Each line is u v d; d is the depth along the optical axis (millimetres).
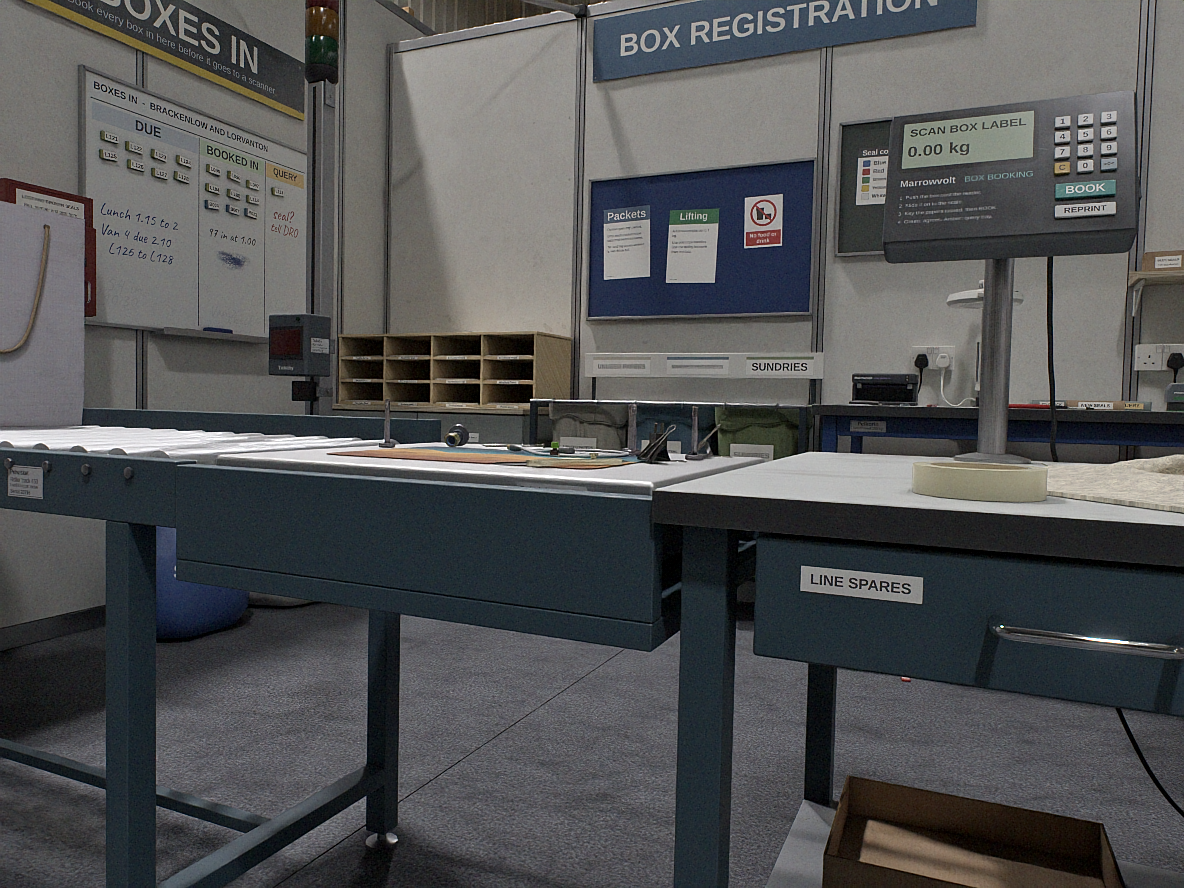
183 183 3059
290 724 2038
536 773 1799
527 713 2144
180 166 3045
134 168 2869
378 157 4069
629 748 1940
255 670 2432
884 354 3184
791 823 1607
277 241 3478
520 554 780
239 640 2726
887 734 2058
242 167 3300
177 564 968
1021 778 1827
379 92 4058
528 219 3797
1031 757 1939
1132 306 2848
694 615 727
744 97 3377
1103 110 1053
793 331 3322
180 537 964
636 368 3530
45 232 1646
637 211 3560
